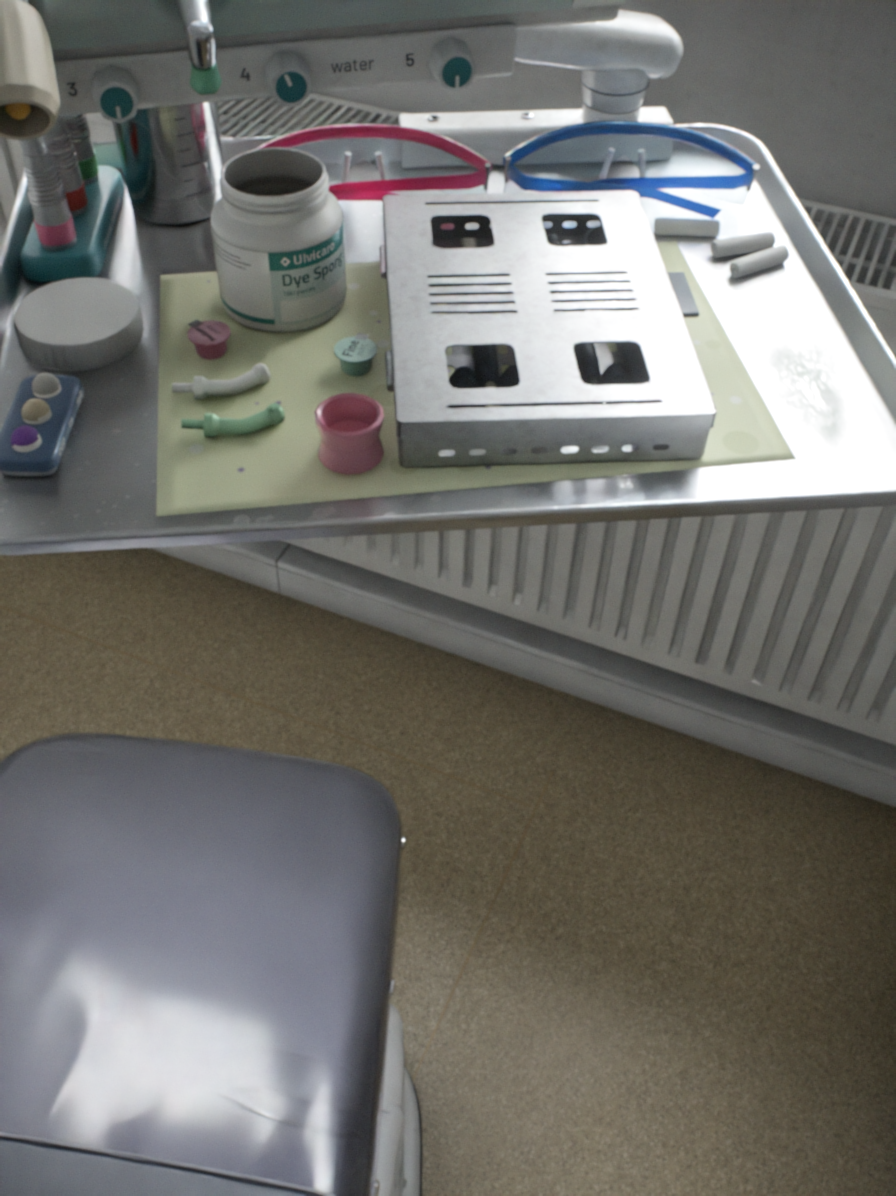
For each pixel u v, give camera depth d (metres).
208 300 0.645
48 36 0.415
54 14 0.422
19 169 1.308
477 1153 1.164
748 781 1.473
